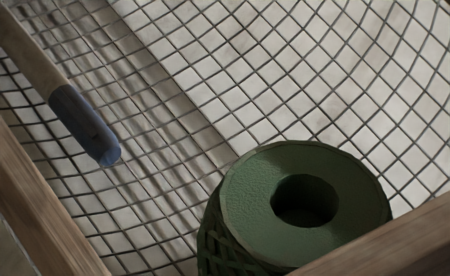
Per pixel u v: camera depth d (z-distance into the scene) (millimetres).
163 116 604
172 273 539
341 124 607
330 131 603
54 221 391
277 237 459
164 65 628
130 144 590
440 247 394
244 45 642
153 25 649
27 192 399
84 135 561
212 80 623
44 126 595
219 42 642
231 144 594
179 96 614
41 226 390
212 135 597
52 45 620
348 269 384
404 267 388
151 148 589
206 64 631
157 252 547
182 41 641
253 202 470
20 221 407
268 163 485
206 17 627
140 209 563
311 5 666
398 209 571
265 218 465
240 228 462
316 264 385
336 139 599
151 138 593
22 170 405
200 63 631
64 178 573
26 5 655
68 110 567
